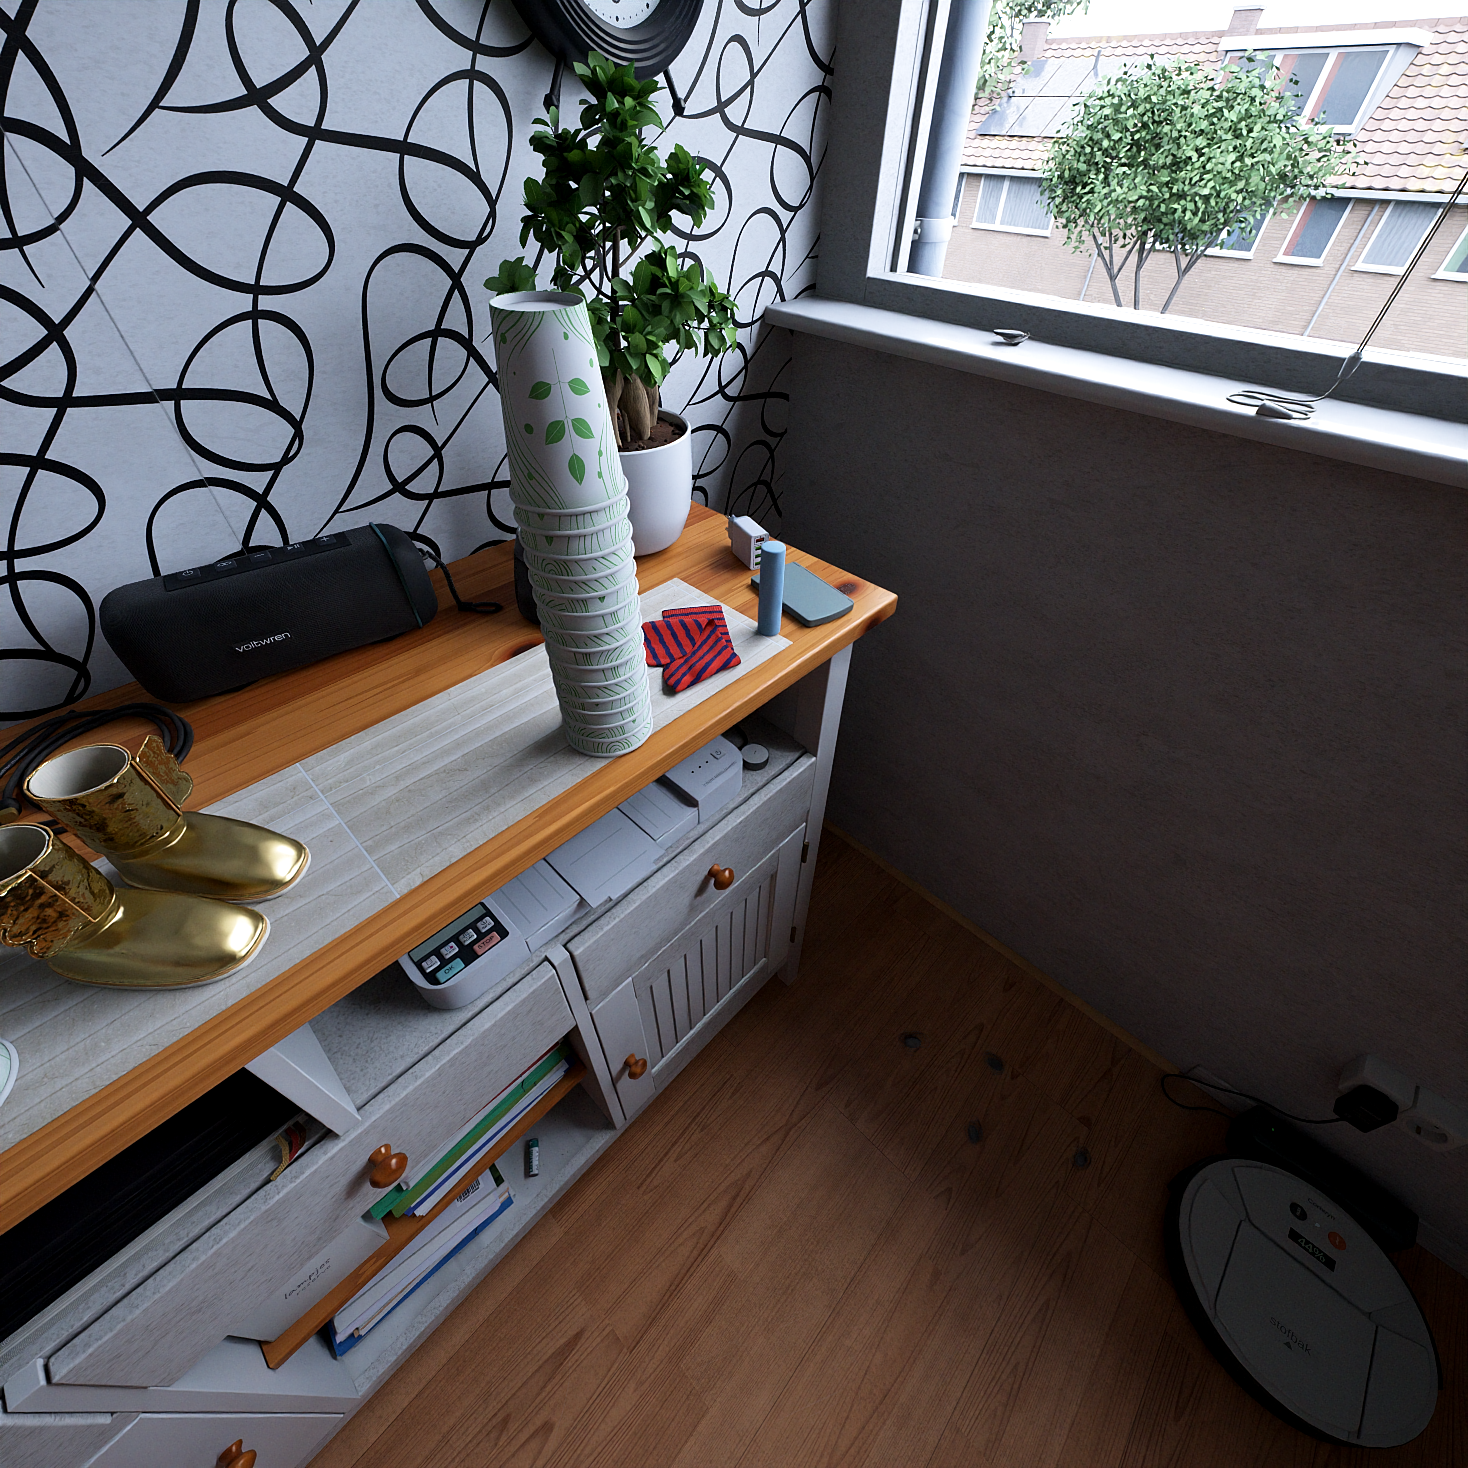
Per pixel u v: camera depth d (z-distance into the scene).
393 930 0.455
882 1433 0.948
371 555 0.636
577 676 0.516
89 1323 0.484
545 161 0.569
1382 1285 1.012
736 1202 1.138
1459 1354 1.026
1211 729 0.939
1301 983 1.038
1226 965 1.115
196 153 0.530
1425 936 0.883
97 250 0.518
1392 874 0.873
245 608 0.590
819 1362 0.998
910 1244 1.101
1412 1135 0.990
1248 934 1.058
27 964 0.433
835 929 1.515
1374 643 0.767
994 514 1.005
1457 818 0.796
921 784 1.418
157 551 0.633
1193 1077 1.281
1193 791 1.003
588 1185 1.152
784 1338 1.016
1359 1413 0.915
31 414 0.535
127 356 0.557
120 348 0.552
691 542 0.865
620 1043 0.896
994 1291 1.061
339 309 0.642
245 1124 0.520
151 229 0.532
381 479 0.743
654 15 0.681
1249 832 0.975
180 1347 0.537
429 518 0.804
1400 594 0.730
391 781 0.552
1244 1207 1.082
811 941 1.492
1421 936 0.887
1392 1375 0.943
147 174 0.518
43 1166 0.355
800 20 0.840
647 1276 1.066
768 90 0.854
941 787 1.380
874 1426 0.953
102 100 0.487
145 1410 0.551
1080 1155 1.196
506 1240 0.959
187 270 0.557
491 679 0.651
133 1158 0.482
